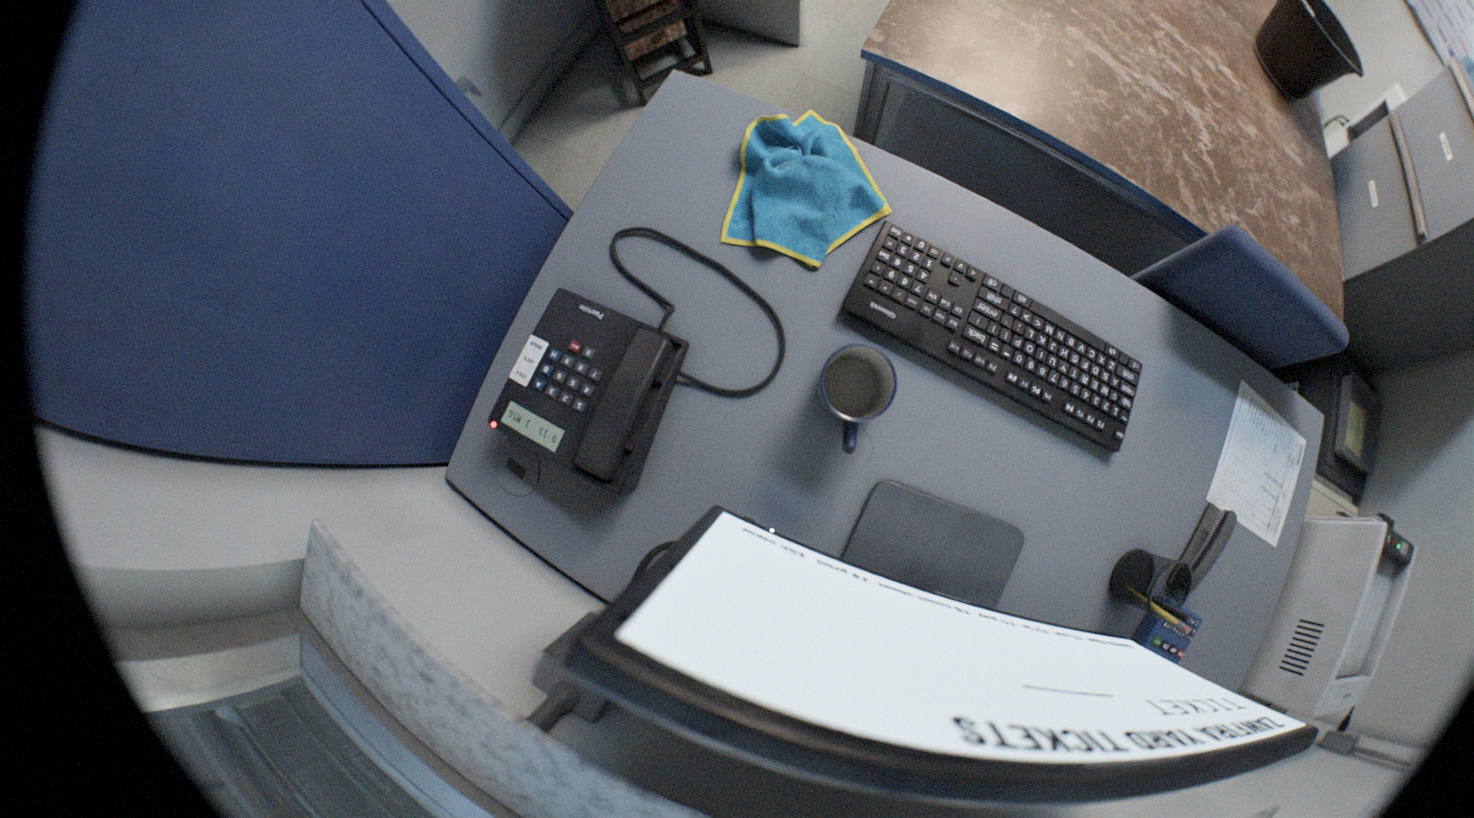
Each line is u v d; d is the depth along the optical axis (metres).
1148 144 0.715
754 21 1.577
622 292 0.613
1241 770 0.089
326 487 0.322
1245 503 0.519
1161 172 0.700
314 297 0.297
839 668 0.193
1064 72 0.751
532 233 0.620
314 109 0.235
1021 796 0.110
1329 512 0.522
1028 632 0.347
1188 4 0.856
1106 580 0.505
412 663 0.202
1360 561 0.313
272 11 0.153
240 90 0.155
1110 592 0.499
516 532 0.522
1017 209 1.202
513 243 0.587
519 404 0.512
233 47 0.132
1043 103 0.728
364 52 0.260
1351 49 0.569
